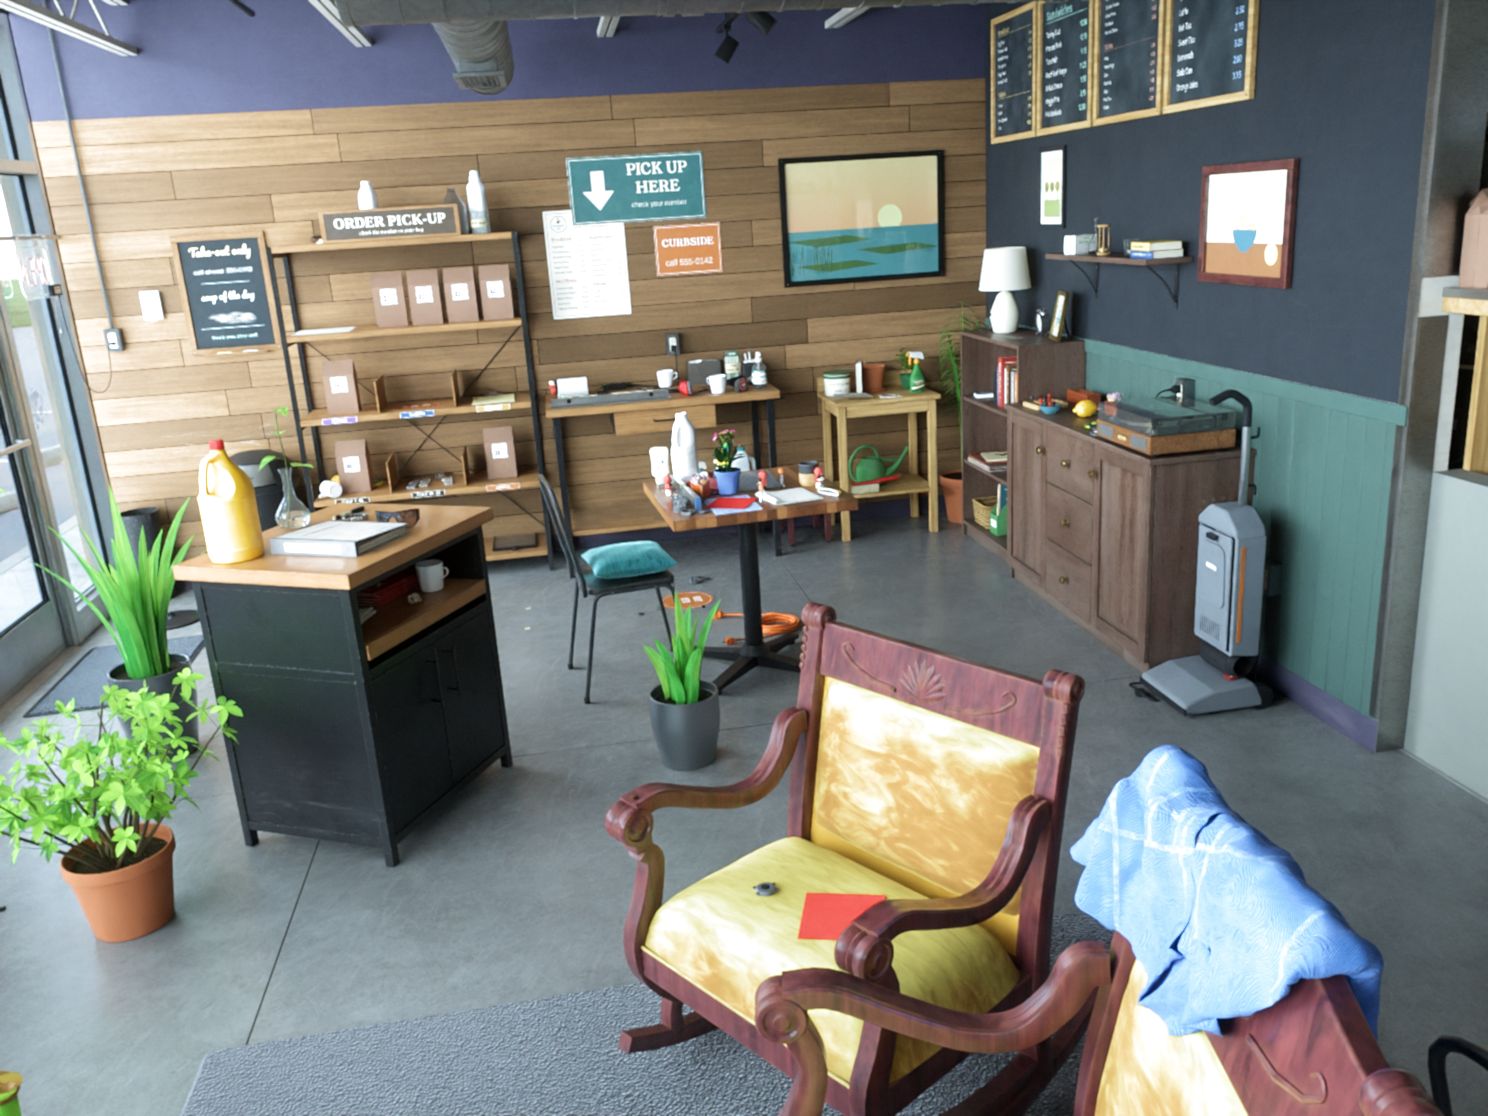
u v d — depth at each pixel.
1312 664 4.098
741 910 2.361
